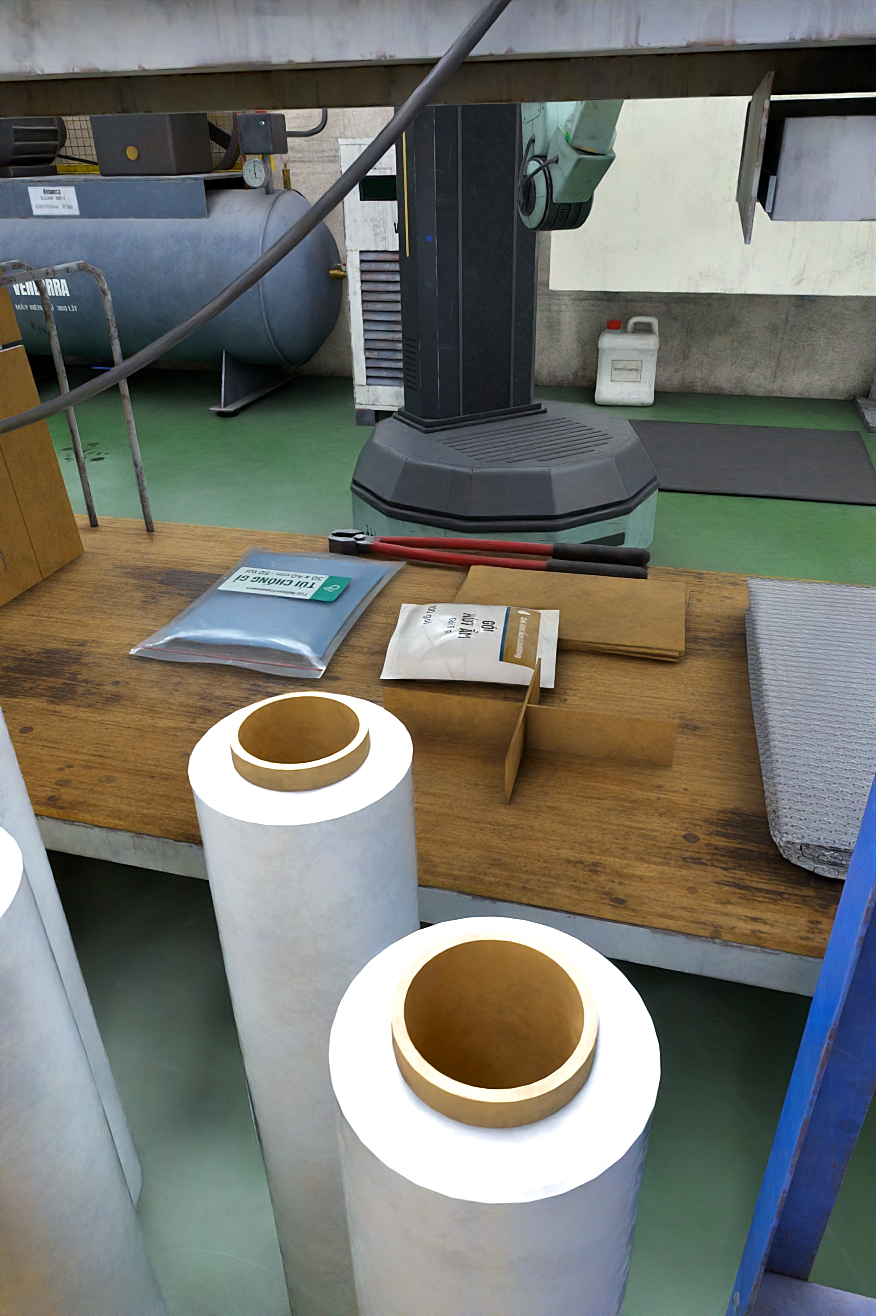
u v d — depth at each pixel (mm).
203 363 3402
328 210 467
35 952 365
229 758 420
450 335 1648
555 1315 279
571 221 1397
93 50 502
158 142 2610
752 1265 530
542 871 746
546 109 1326
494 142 1535
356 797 393
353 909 413
